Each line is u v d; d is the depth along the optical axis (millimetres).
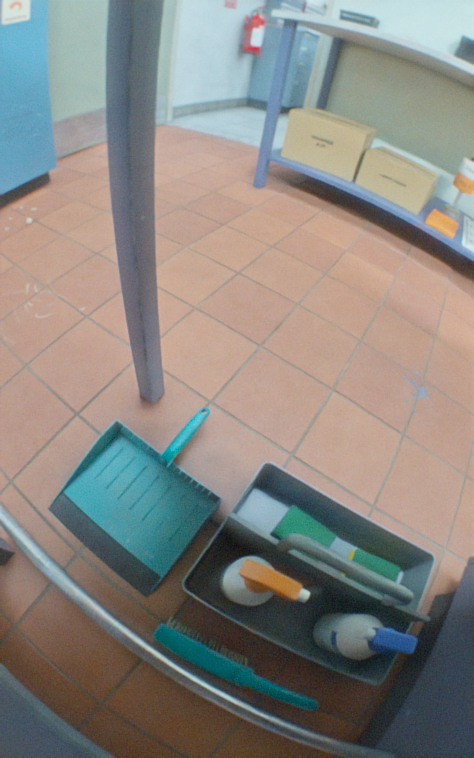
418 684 358
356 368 837
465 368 906
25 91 805
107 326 807
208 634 467
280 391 767
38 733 139
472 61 752
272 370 797
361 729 367
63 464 599
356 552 544
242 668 395
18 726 130
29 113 893
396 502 646
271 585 327
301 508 616
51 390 687
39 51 712
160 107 1765
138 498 585
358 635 341
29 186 1186
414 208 1116
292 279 1005
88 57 1109
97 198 1182
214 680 419
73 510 548
